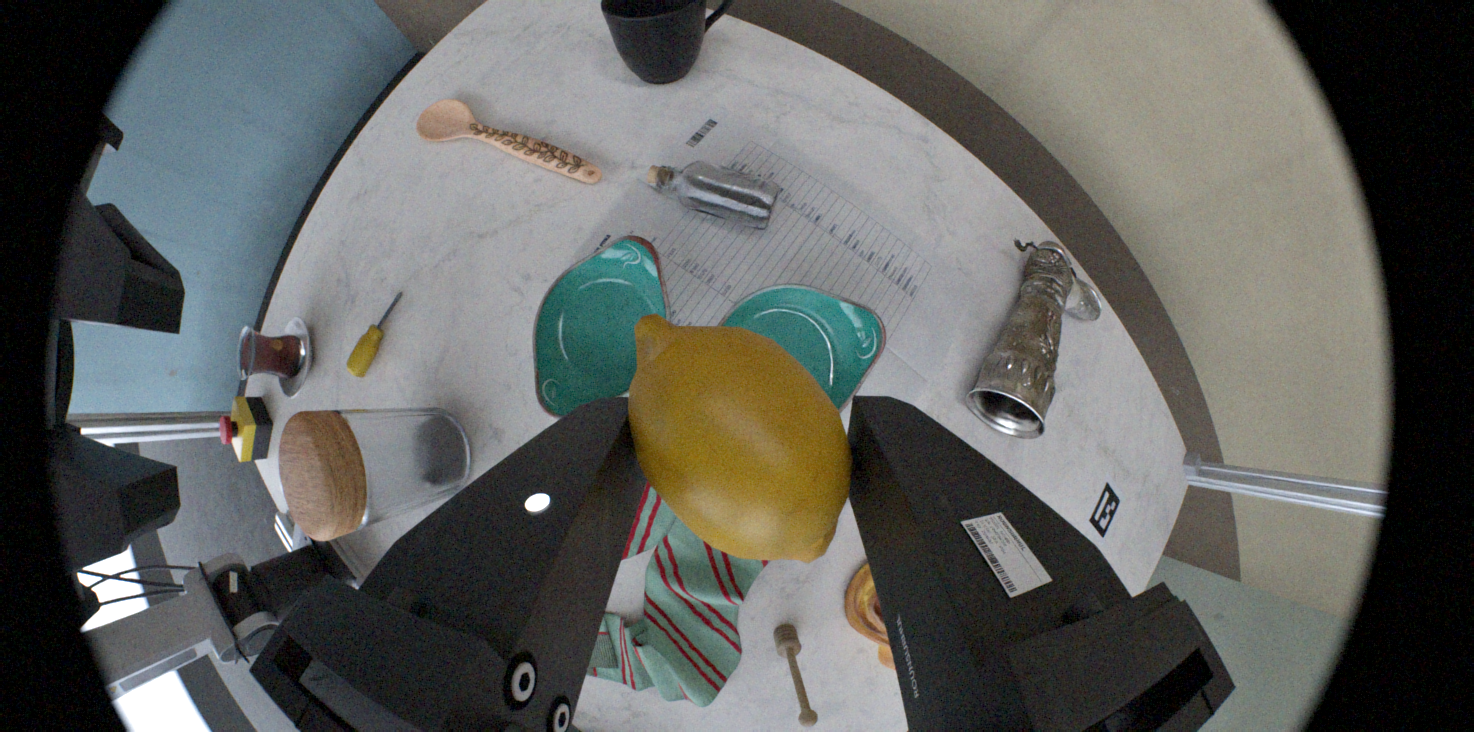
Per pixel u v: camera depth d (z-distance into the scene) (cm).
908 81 46.5
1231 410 29.7
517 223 28.6
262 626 13.0
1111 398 27.6
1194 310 30.5
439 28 92.2
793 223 28.3
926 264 28.1
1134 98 18.2
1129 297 44.4
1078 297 24.1
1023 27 23.3
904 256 28.1
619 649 27.8
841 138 28.3
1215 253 20.6
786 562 28.1
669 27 20.5
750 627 28.0
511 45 29.0
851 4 37.6
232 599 11.5
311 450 13.3
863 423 8.4
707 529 7.8
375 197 29.0
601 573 6.7
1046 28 20.8
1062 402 27.8
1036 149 39.7
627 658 26.8
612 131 28.6
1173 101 13.0
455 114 28.2
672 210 28.4
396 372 28.7
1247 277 15.9
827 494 7.5
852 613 26.6
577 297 27.4
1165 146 18.9
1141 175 26.0
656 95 28.6
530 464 7.1
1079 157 33.9
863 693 27.8
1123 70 16.5
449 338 28.6
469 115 27.7
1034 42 24.1
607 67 28.7
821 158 28.3
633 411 8.2
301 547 24.0
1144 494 27.4
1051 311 22.9
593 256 25.1
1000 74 33.0
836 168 28.3
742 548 7.9
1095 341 27.7
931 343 28.0
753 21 51.5
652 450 7.6
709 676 26.9
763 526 7.3
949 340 28.0
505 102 28.9
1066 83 25.7
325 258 29.1
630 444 9.0
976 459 6.5
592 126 28.7
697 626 27.1
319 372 28.9
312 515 13.2
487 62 29.0
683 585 26.7
